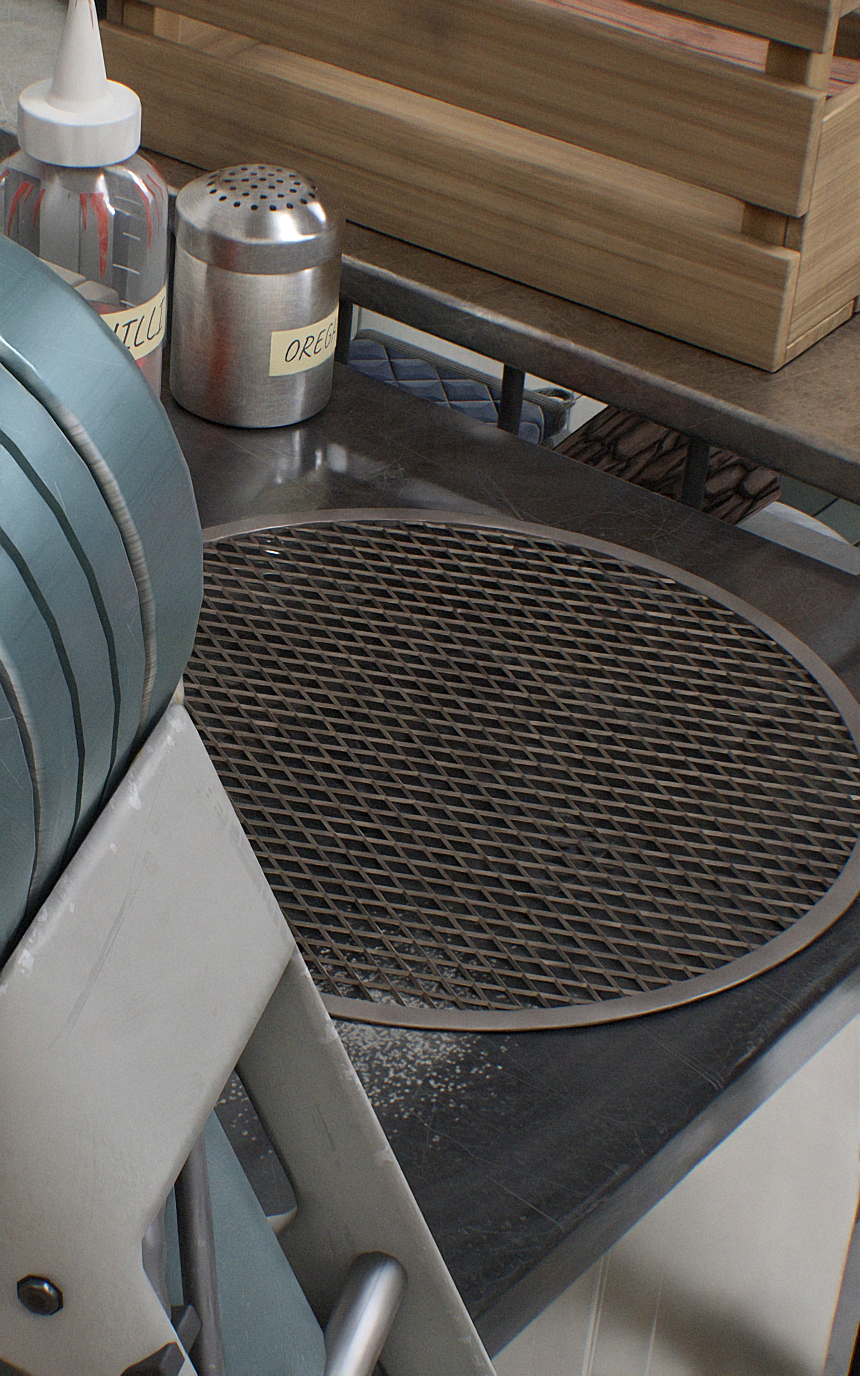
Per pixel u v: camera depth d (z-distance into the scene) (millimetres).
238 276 1275
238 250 1268
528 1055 986
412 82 1359
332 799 1093
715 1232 1117
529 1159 946
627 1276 1065
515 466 1297
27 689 359
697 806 1102
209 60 1426
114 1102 375
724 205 1423
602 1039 994
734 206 1423
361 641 1177
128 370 396
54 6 1611
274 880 1056
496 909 1045
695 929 1044
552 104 1319
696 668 1171
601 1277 1046
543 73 1316
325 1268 455
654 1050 991
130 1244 376
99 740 380
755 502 1940
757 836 1085
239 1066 441
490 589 1211
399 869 1064
